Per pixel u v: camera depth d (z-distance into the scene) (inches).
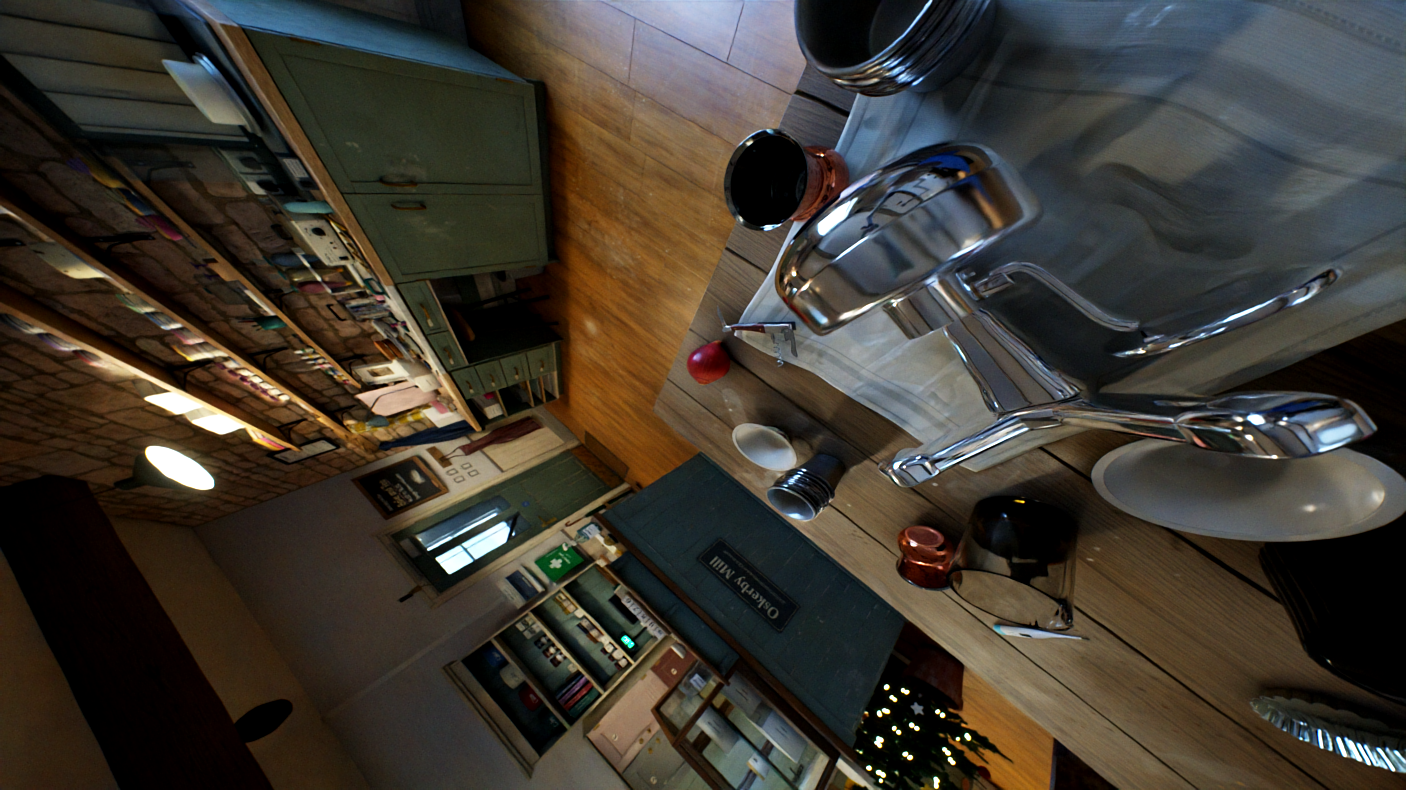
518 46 53.22
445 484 140.86
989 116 9.70
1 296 48.89
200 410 78.27
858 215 7.46
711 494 83.14
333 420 99.39
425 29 53.39
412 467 140.86
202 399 74.51
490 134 53.80
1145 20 7.53
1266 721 15.25
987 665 25.50
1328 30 6.53
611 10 41.84
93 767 54.67
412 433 138.94
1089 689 20.64
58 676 59.56
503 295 96.19
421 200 55.25
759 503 85.53
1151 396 8.60
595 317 88.78
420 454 145.39
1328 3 6.40
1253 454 6.42
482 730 101.52
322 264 74.28
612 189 59.01
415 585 117.35
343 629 106.23
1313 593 9.34
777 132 9.87
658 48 41.17
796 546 81.02
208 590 97.08
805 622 70.65
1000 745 93.76
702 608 66.22
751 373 22.20
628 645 65.39
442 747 97.29
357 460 132.31
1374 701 12.41
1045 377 10.52
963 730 69.80
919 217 7.10
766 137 10.23
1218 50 7.26
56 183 48.05
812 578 77.15
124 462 82.57
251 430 91.35
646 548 70.23
